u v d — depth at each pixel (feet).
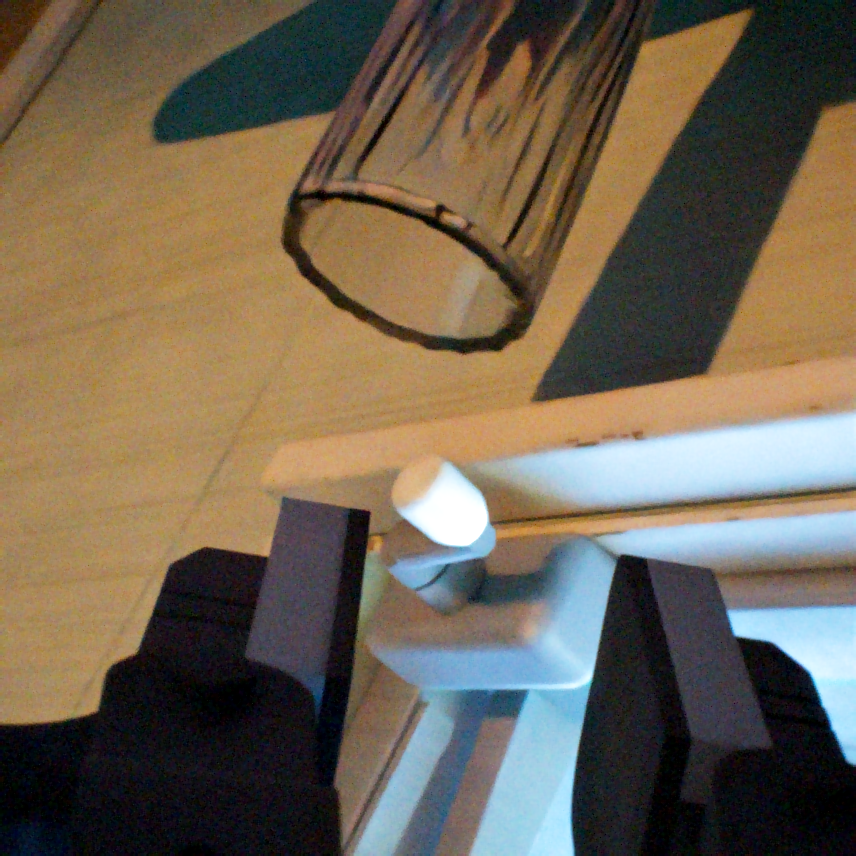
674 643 0.499
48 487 3.429
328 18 3.901
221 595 0.519
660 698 0.467
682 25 2.916
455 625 2.334
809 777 0.419
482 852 2.448
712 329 2.400
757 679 0.525
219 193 3.729
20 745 0.427
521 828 2.577
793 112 2.574
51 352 3.806
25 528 3.389
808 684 0.527
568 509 2.335
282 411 3.020
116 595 3.016
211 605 0.512
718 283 2.451
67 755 0.426
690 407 2.113
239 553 0.548
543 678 2.289
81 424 3.501
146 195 3.982
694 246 2.537
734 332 2.366
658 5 3.005
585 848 0.538
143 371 3.461
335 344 3.038
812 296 2.308
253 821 0.338
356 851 2.413
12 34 7.069
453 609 2.342
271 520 2.838
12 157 4.737
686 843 0.437
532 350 2.645
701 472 2.147
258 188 3.617
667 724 0.454
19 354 3.913
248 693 0.419
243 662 0.426
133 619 2.933
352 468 2.514
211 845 0.328
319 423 2.918
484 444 2.339
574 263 2.710
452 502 2.092
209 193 3.762
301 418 2.965
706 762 0.450
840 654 2.189
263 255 3.421
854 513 2.041
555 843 14.542
